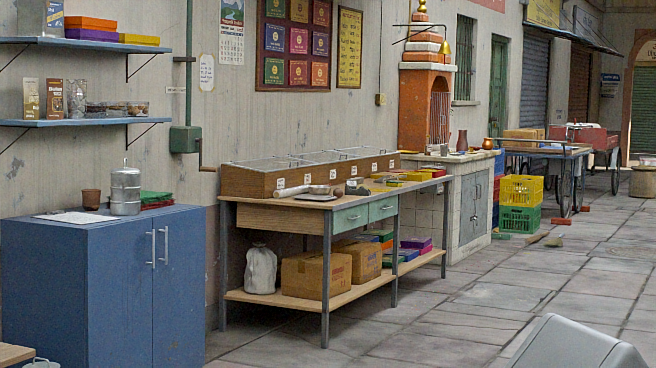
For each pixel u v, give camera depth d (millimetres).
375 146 7281
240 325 5303
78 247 3435
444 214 6745
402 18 7651
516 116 11755
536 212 9241
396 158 6807
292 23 5786
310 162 5593
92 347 3479
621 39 18153
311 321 5444
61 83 3666
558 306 5985
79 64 3980
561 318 2271
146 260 3767
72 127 3967
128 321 3680
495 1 6305
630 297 6296
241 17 5215
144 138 4456
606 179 15452
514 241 8618
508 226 9157
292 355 4729
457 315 5680
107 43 3763
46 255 3509
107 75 4162
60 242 3472
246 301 5049
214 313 5175
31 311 3570
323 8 6164
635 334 5307
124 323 3656
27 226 3540
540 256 7842
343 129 6675
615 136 13200
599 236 9051
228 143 5192
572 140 12014
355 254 5447
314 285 5023
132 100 4347
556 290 6486
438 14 8528
